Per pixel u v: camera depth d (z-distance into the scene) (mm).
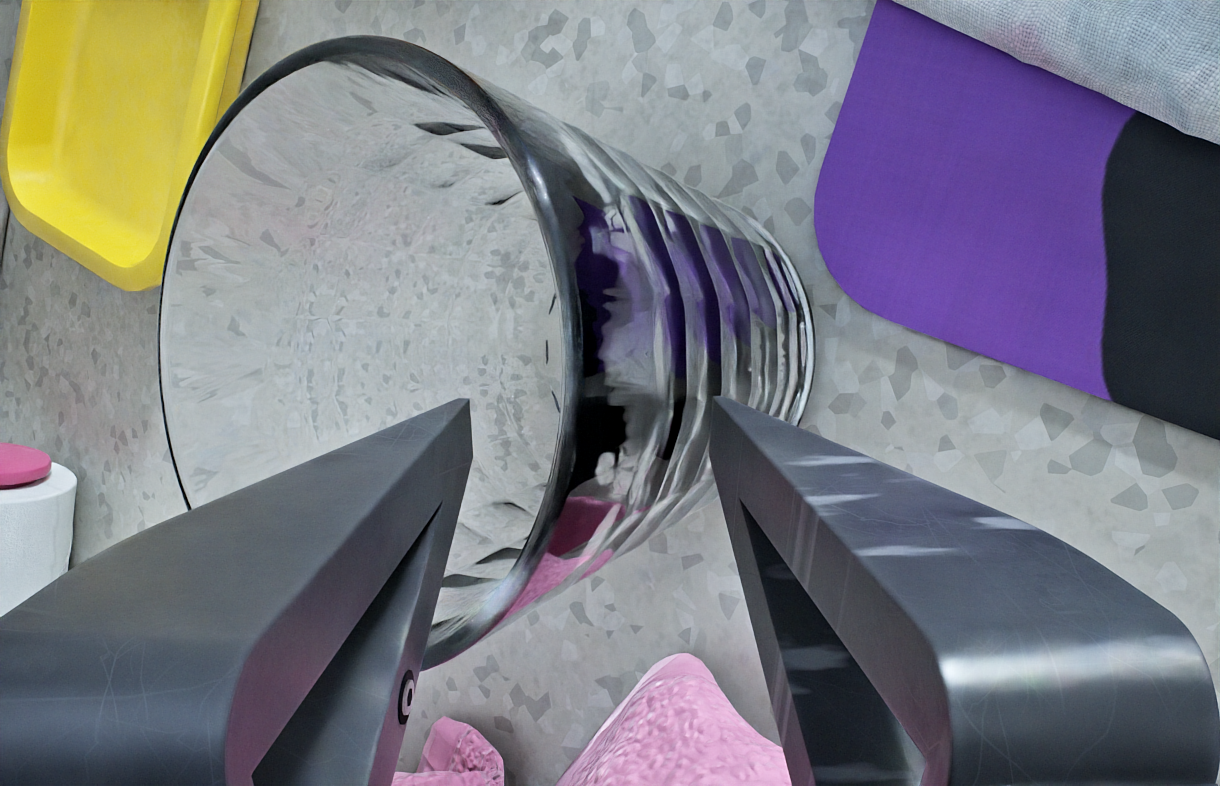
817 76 192
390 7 250
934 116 179
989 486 178
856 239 187
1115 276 164
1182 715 72
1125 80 156
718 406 140
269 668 76
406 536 113
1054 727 71
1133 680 72
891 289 184
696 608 211
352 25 257
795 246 196
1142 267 162
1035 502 174
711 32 204
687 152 208
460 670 246
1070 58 161
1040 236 170
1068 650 73
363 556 97
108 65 306
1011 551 88
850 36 189
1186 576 163
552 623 231
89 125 313
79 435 330
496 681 240
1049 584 82
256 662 73
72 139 318
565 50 223
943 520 96
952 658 73
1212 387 158
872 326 188
